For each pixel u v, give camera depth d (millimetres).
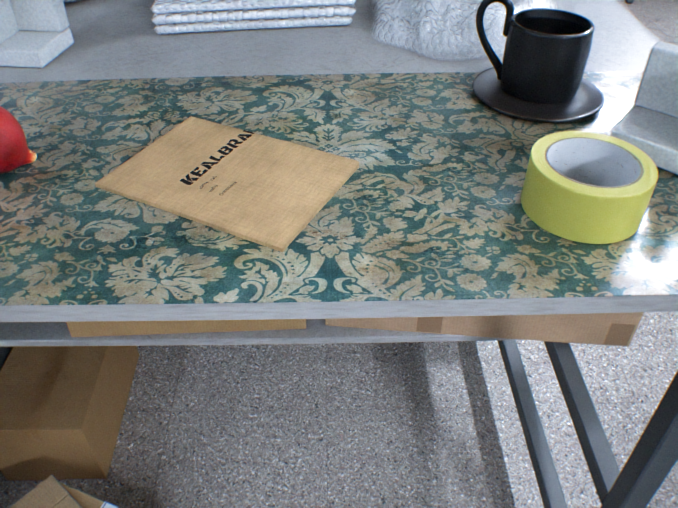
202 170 590
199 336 1177
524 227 522
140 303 458
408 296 459
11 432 1274
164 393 1595
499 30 810
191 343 1178
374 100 708
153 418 1536
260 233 514
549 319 1115
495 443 1467
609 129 650
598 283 467
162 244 511
